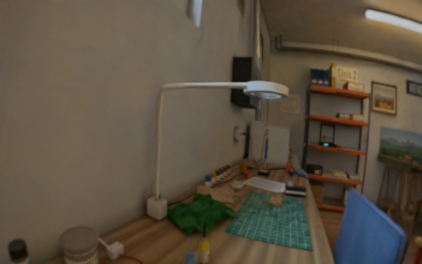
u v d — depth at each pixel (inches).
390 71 105.03
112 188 20.05
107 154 19.17
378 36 89.54
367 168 115.81
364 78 114.79
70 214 14.57
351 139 120.85
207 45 40.67
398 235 12.16
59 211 13.37
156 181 24.50
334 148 112.36
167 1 26.07
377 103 110.89
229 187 38.30
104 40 17.05
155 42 25.02
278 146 74.39
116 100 19.82
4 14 6.67
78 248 10.60
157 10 24.33
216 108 48.67
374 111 111.85
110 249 14.98
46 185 12.13
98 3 15.35
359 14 78.76
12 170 8.94
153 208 24.17
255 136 77.91
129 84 21.49
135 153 23.55
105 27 16.85
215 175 42.36
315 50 120.22
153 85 25.79
